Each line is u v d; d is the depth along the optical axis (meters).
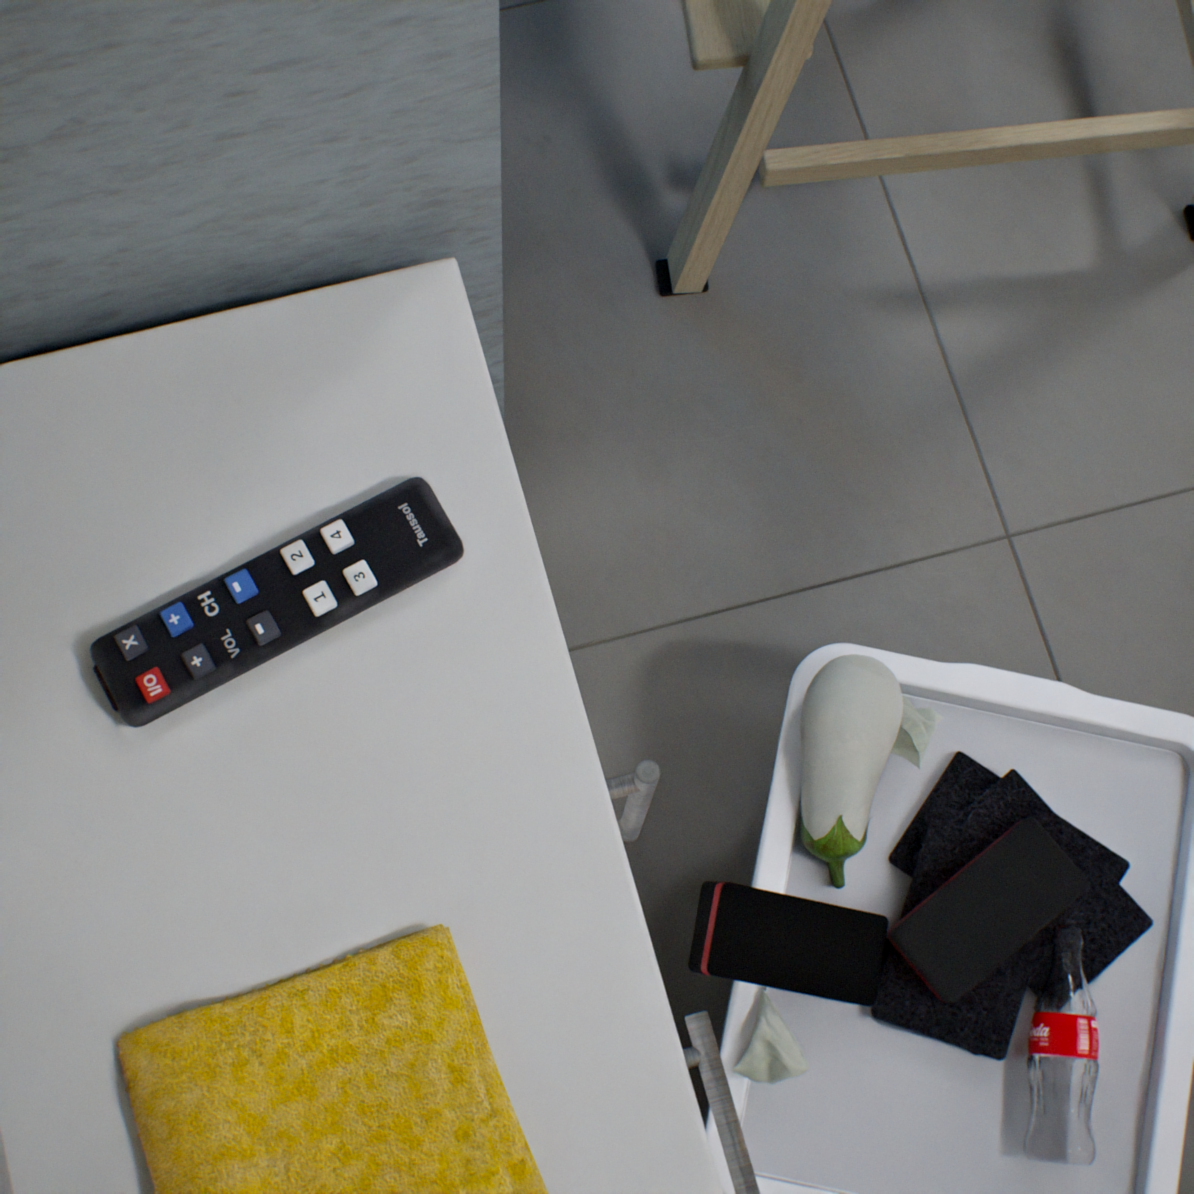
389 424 0.935
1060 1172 1.498
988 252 1.945
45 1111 0.841
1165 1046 1.503
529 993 0.861
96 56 0.763
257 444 0.930
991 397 1.901
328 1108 0.836
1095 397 1.904
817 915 1.486
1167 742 1.579
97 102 0.792
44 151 0.815
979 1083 1.519
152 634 0.885
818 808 1.517
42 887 0.868
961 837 1.537
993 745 1.592
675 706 1.804
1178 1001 1.512
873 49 2.006
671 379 1.896
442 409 0.938
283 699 0.895
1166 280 1.942
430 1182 0.829
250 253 0.947
